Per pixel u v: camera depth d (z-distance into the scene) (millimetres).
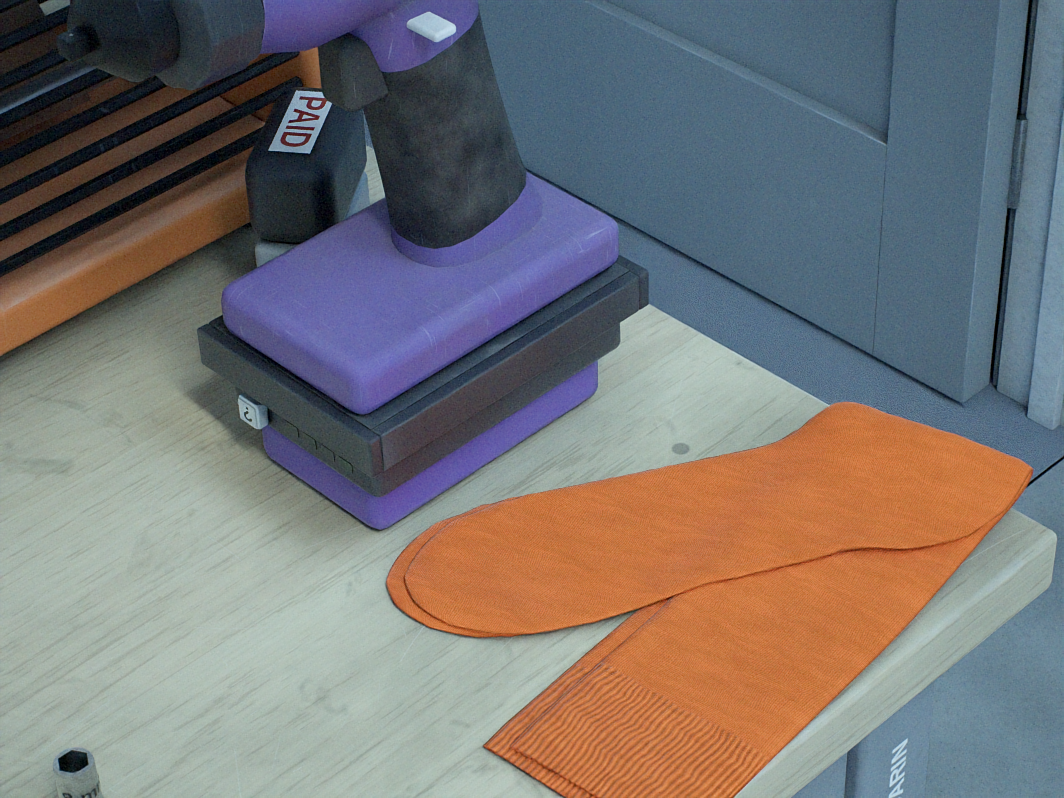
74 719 779
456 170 806
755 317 2426
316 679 790
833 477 843
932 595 807
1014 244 2222
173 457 876
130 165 915
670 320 929
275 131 899
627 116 2461
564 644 799
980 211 2170
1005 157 2158
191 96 923
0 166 871
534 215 846
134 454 878
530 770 754
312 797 751
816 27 2232
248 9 699
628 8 2407
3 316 897
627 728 763
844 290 2347
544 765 753
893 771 881
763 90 2300
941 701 2022
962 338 2260
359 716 777
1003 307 2278
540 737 761
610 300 851
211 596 821
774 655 786
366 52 766
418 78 777
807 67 2264
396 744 767
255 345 825
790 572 813
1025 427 2285
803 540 820
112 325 937
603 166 2526
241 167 962
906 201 2230
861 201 2273
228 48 701
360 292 821
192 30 694
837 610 800
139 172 962
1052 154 2140
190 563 833
